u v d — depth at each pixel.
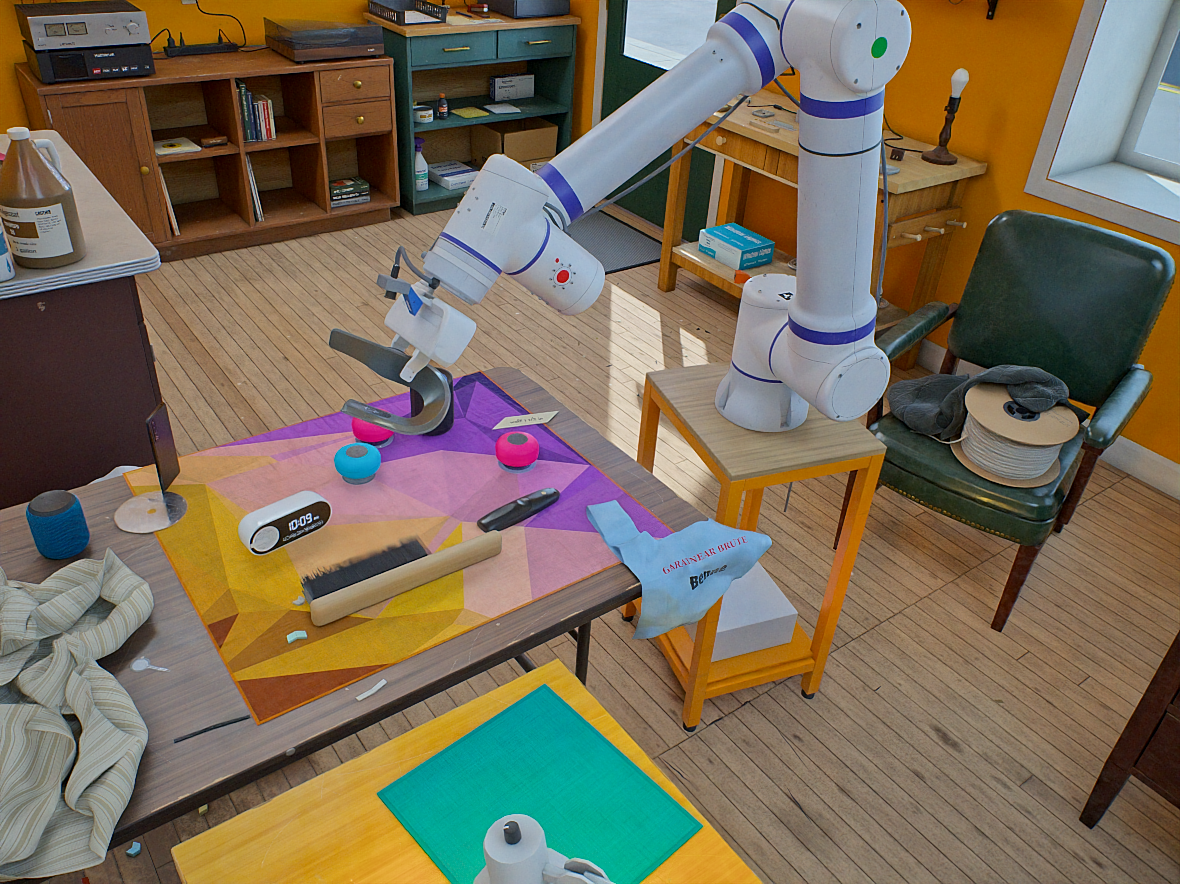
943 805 2.142
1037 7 3.126
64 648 1.318
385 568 1.535
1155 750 1.924
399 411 2.010
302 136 4.429
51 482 2.417
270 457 1.844
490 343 3.840
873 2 1.355
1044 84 3.179
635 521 1.746
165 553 1.598
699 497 3.056
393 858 1.139
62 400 2.334
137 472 1.779
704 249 4.180
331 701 1.361
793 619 2.282
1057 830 2.106
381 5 4.531
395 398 2.052
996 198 3.433
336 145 4.932
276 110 4.665
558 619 1.526
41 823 1.149
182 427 3.211
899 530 2.975
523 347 3.828
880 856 2.026
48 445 2.367
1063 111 3.149
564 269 1.384
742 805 2.111
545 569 1.622
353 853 1.141
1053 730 2.342
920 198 3.356
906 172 3.251
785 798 2.133
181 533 1.643
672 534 1.714
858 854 2.027
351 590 1.482
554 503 1.777
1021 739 2.313
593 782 1.241
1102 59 3.101
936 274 3.631
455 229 1.304
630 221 5.077
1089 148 3.333
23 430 2.313
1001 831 2.095
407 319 1.358
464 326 1.277
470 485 1.808
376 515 1.716
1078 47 3.051
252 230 4.422
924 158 3.376
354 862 1.132
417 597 1.546
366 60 4.354
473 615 1.520
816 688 2.362
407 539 1.592
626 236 4.881
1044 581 2.812
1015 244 2.684
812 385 1.763
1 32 3.876
